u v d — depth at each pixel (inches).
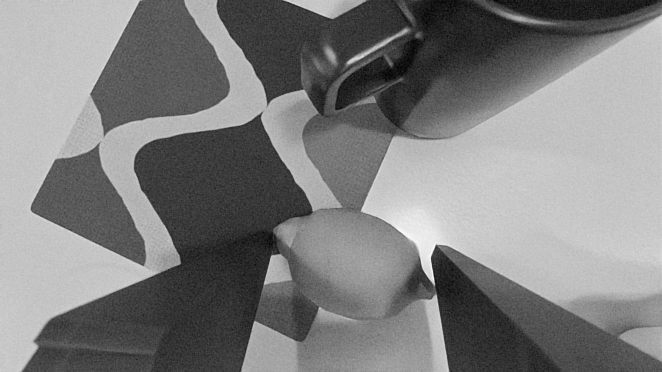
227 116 7.47
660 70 7.19
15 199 7.50
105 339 2.54
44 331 2.59
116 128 7.56
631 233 6.84
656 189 6.92
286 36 7.63
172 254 7.16
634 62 7.24
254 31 7.68
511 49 3.20
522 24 2.86
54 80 7.79
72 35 7.90
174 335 2.74
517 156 7.12
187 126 7.49
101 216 7.33
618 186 6.96
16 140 7.66
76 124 7.61
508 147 7.15
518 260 6.88
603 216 6.90
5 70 7.88
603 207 6.92
